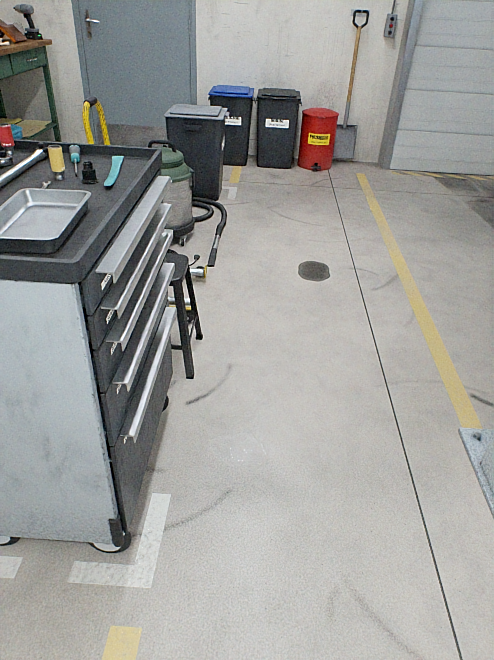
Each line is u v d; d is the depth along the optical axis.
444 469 1.709
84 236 0.946
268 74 4.453
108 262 0.920
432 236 3.395
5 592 1.295
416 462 1.728
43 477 1.123
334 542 1.460
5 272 0.814
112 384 1.046
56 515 1.204
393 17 4.115
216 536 1.457
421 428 1.867
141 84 4.550
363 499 1.590
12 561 1.364
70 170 1.268
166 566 1.374
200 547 1.426
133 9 4.220
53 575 1.338
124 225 1.057
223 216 3.409
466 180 4.506
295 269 2.889
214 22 4.244
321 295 2.654
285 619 1.274
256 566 1.387
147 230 1.237
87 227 0.981
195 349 2.204
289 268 2.895
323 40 4.284
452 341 2.356
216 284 2.696
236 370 2.096
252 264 2.914
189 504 1.543
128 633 1.228
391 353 2.252
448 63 4.190
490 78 4.240
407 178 4.467
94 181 1.195
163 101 4.625
